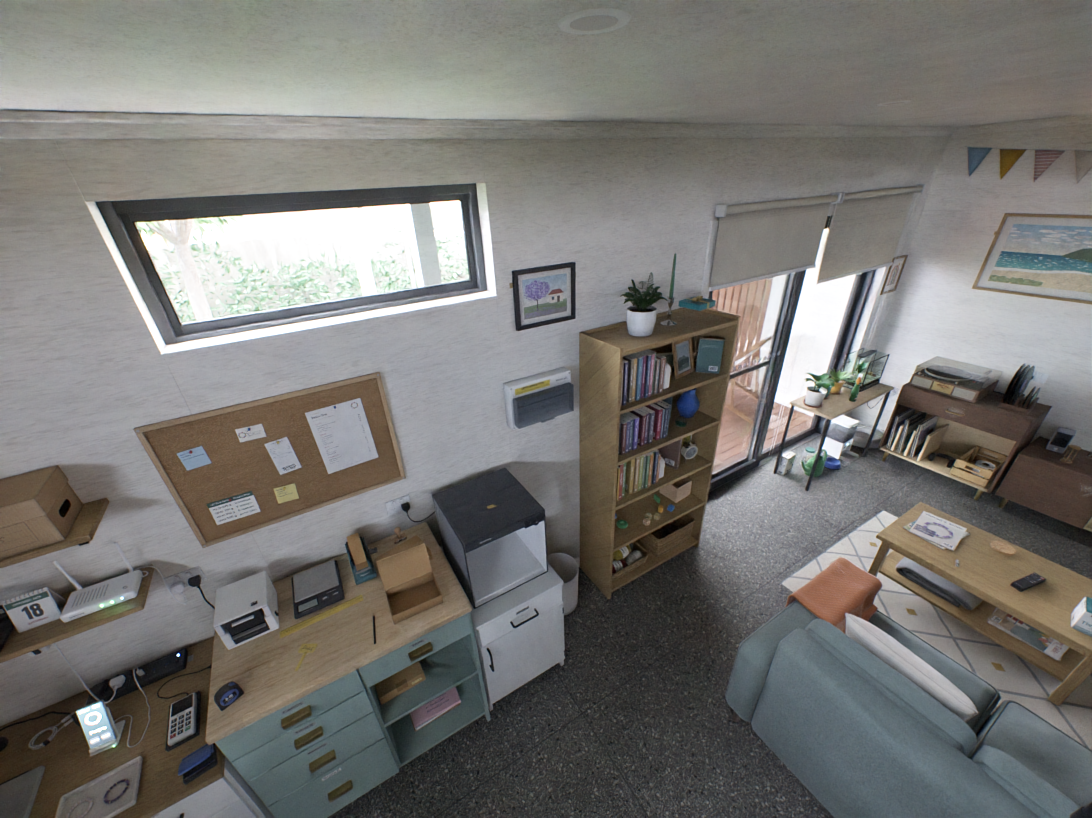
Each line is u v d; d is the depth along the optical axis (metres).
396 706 1.868
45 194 1.147
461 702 2.196
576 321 2.200
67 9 0.519
